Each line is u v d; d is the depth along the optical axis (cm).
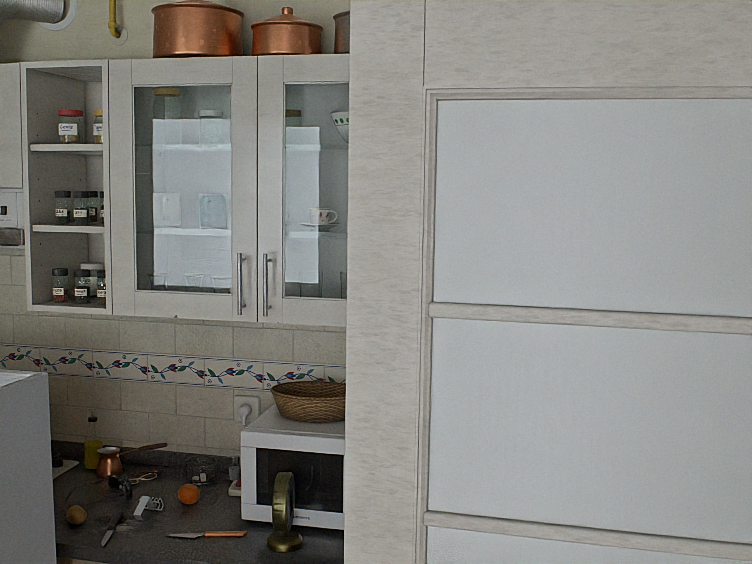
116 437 267.2
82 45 254.6
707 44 106.5
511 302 118.6
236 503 233.2
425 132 117.7
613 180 113.1
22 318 269.6
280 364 252.5
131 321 261.5
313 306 213.7
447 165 118.8
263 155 211.9
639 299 113.9
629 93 110.3
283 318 215.7
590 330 116.1
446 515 123.6
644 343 114.4
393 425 123.5
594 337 116.1
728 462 113.1
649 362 114.5
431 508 125.1
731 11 105.3
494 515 122.7
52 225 228.8
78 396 268.5
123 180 220.8
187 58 213.3
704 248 110.9
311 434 213.9
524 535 120.7
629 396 115.7
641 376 114.9
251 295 216.8
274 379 253.4
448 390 122.4
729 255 110.2
